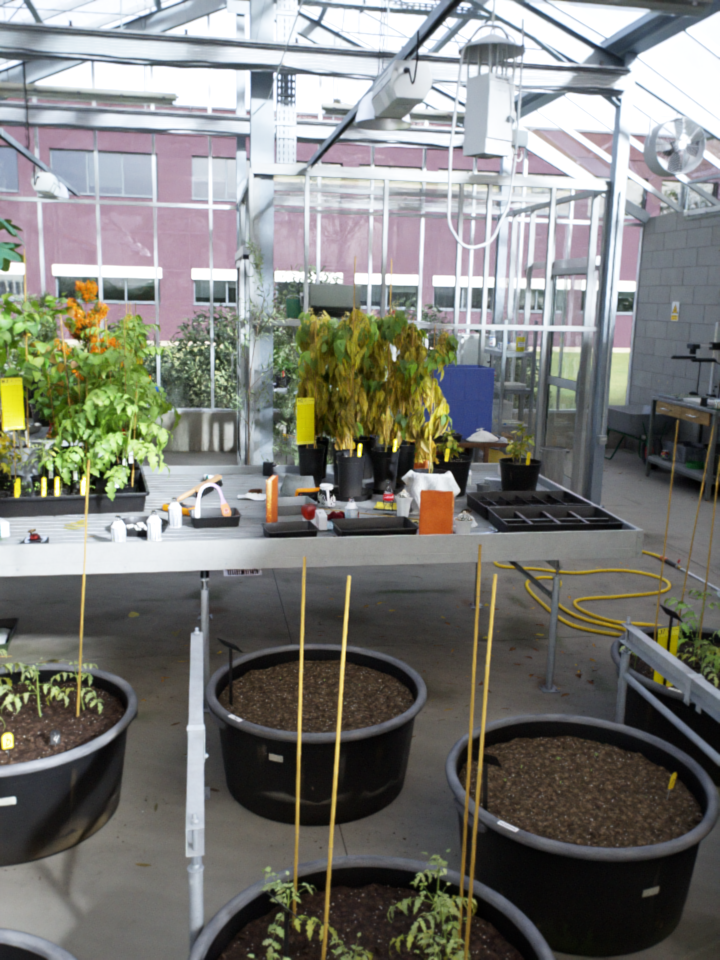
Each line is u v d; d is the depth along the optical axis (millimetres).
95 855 2903
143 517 4088
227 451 10331
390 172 7150
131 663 4402
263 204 7081
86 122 9094
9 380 4334
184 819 3113
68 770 2836
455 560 3887
